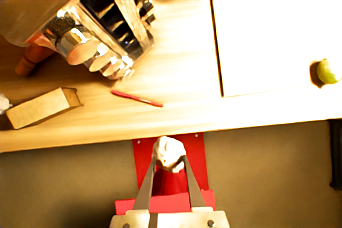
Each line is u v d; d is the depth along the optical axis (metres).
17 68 0.488
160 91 0.525
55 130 0.531
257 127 1.445
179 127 0.533
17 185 1.467
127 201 0.665
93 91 0.524
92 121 0.530
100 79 0.522
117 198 1.480
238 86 0.508
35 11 0.193
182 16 0.510
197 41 0.516
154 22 0.449
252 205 1.492
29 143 0.534
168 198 0.665
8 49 0.514
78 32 0.213
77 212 1.486
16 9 0.193
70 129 0.531
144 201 0.211
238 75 0.504
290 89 0.527
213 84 0.525
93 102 0.526
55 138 0.533
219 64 0.521
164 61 0.519
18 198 1.475
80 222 1.493
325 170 1.474
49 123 0.530
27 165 1.455
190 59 0.519
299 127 1.447
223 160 1.463
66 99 0.450
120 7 0.282
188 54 0.518
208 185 1.464
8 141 0.533
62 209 1.484
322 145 1.459
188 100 0.528
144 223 0.169
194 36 0.514
